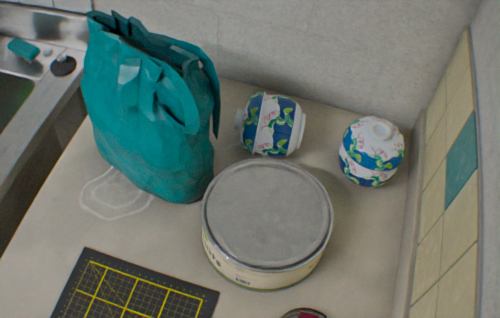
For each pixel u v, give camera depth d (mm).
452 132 648
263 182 712
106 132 682
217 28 854
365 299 689
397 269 718
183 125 630
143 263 694
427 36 740
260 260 631
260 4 788
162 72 596
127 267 684
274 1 776
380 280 709
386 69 819
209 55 912
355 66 835
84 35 925
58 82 902
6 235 897
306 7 768
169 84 601
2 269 658
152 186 727
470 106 591
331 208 692
